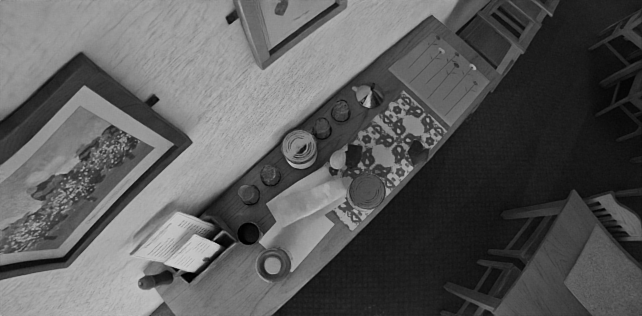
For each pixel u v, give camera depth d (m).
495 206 1.974
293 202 1.076
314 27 0.644
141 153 0.530
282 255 0.929
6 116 0.267
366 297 1.807
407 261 1.872
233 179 1.083
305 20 0.623
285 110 0.960
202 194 0.963
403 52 1.282
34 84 0.270
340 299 1.801
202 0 0.393
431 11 1.328
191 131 0.639
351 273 1.848
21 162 0.309
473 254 1.883
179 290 0.997
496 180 2.026
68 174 0.398
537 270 1.158
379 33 1.053
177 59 0.445
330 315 1.772
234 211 1.084
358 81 1.236
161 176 0.671
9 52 0.232
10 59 0.236
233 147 0.873
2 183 0.307
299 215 1.062
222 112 0.683
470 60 1.283
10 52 0.233
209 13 0.423
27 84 0.264
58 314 0.706
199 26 0.428
